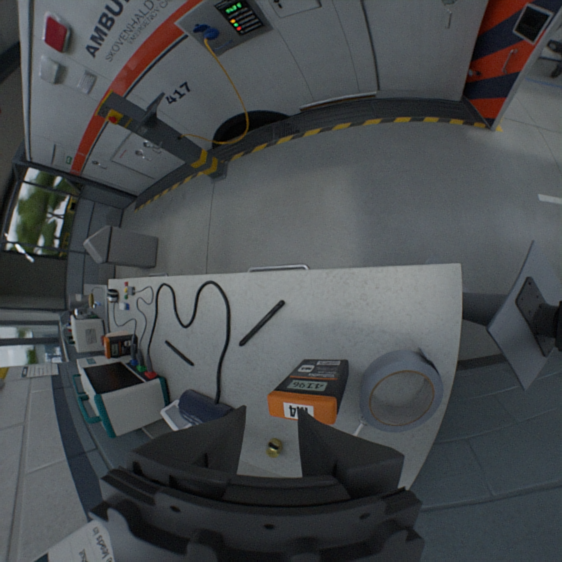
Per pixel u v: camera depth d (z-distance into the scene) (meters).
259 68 0.836
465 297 0.481
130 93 0.733
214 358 0.350
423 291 0.216
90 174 1.519
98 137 1.019
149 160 1.654
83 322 0.584
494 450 0.134
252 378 0.311
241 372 0.321
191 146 1.197
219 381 0.335
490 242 0.717
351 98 1.074
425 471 0.200
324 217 1.164
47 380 0.292
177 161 1.839
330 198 1.156
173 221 1.838
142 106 0.925
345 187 1.120
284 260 1.254
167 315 0.425
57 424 0.157
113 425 0.234
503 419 0.205
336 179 1.147
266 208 1.345
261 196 1.374
